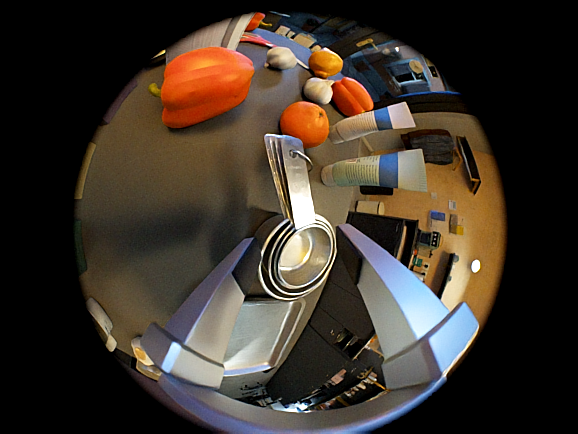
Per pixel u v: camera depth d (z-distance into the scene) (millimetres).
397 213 1259
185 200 90
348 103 131
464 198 388
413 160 70
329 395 769
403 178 80
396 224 920
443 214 674
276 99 109
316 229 119
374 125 96
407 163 76
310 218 98
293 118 93
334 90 120
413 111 531
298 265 136
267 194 133
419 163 65
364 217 1245
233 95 55
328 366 901
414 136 706
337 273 1362
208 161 94
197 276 105
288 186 83
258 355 164
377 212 1310
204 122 79
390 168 89
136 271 60
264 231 109
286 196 88
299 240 128
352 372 668
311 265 133
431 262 753
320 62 82
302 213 93
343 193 199
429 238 676
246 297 132
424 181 61
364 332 832
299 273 129
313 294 205
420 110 433
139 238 64
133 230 58
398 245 865
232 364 135
